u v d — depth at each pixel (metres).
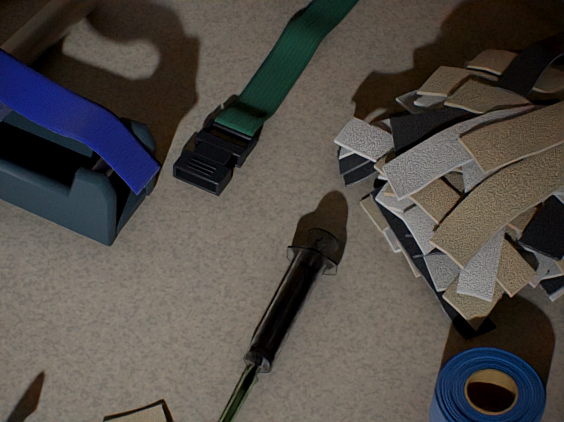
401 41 0.908
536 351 0.754
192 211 0.807
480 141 0.765
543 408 0.701
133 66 0.882
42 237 0.790
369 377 0.739
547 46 0.839
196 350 0.745
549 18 0.930
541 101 0.793
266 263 0.785
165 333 0.751
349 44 0.904
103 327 0.752
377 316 0.765
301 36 0.897
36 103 0.776
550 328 0.764
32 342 0.743
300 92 0.873
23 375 0.729
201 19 0.913
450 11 0.929
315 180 0.827
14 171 0.779
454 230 0.748
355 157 0.826
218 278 0.777
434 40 0.910
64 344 0.743
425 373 0.742
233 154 0.823
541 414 0.699
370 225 0.806
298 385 0.734
